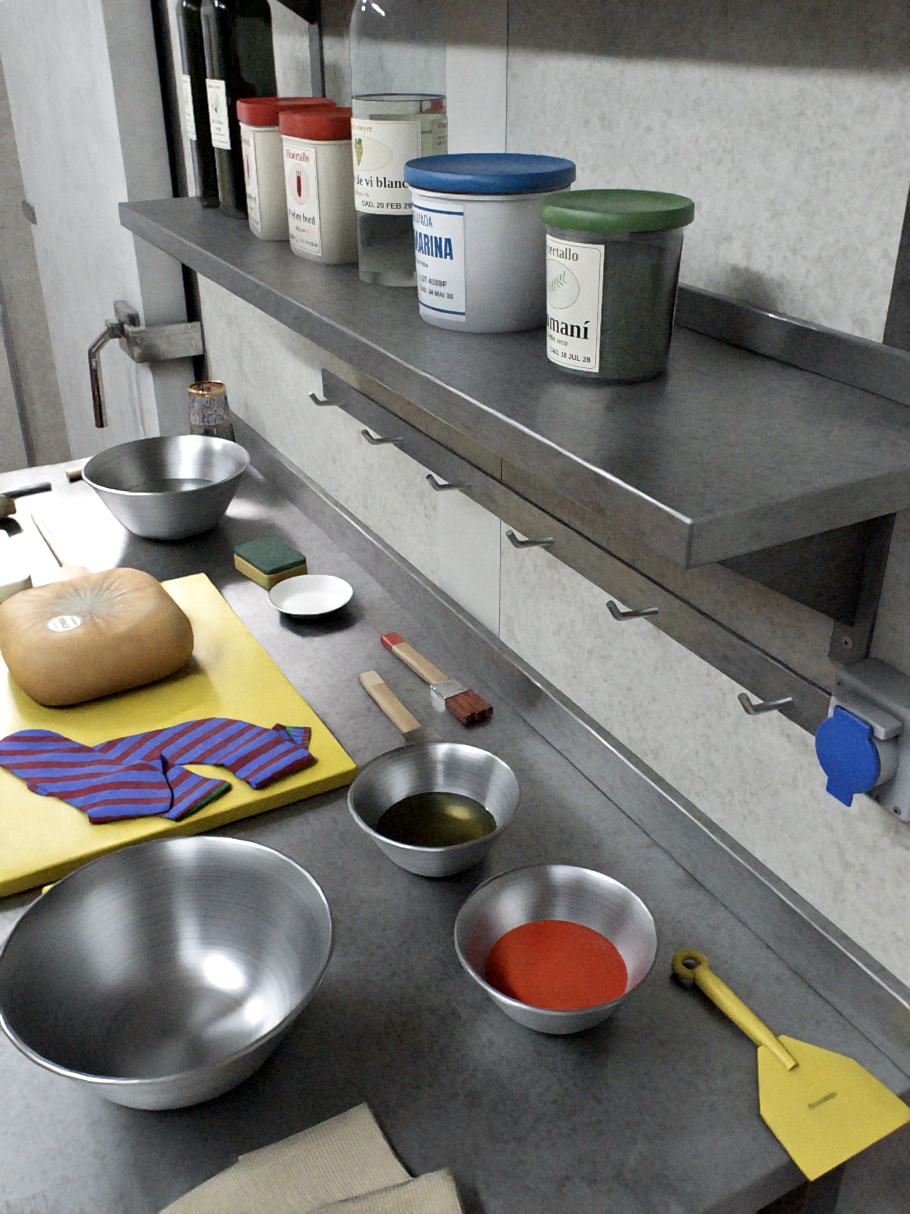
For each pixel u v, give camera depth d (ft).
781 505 1.876
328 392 5.113
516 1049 2.811
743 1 2.474
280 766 3.666
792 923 2.992
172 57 5.999
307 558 5.269
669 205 2.325
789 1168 2.558
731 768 3.156
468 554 4.284
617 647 3.527
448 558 4.447
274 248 3.723
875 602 2.524
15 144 9.740
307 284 3.256
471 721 4.082
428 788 3.587
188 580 4.928
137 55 6.017
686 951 3.048
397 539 4.860
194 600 4.765
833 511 1.947
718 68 2.585
